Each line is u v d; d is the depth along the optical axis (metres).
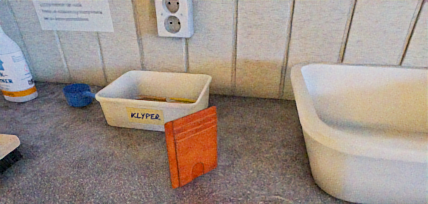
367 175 0.291
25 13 0.631
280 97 0.606
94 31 0.619
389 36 0.495
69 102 0.574
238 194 0.343
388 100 0.461
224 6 0.530
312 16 0.505
